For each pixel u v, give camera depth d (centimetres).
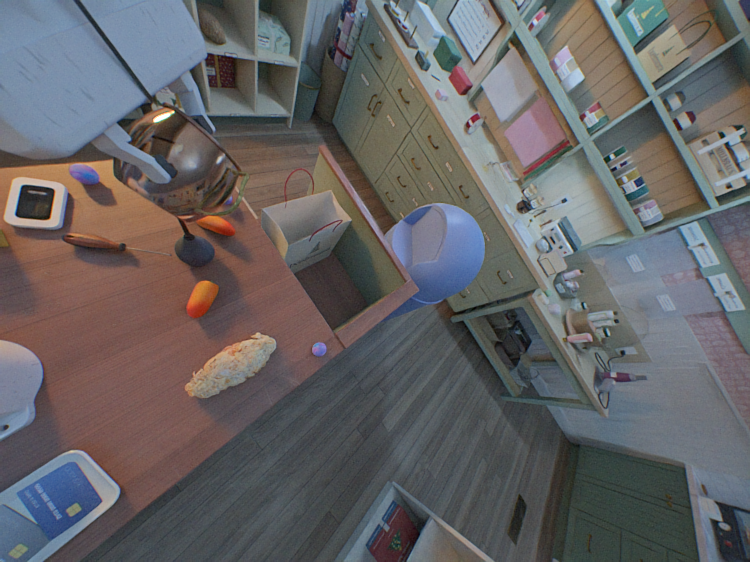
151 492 36.1
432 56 155.4
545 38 132.5
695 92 109.4
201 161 21.9
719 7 90.0
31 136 12.0
